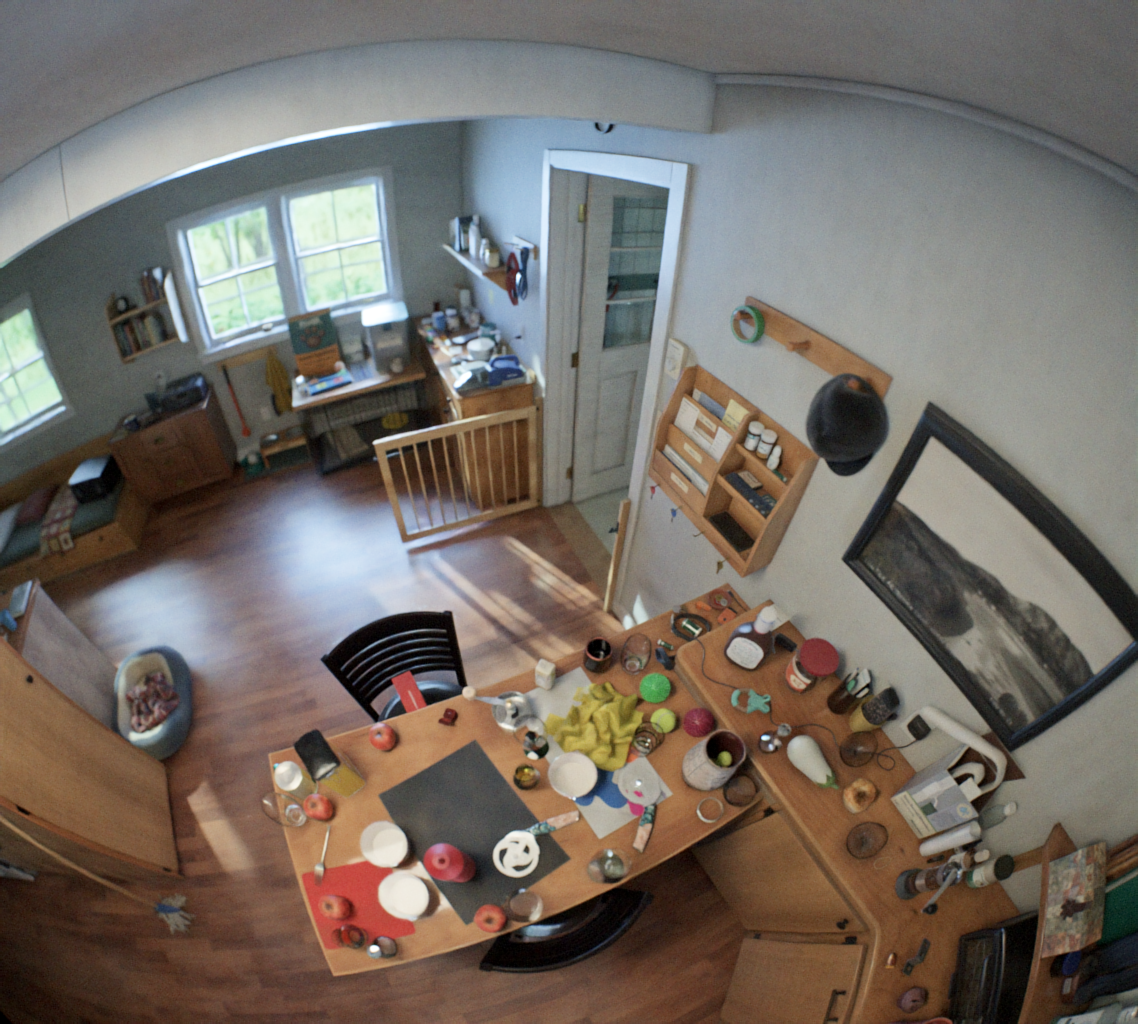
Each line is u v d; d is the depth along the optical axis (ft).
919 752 2.946
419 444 11.490
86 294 6.044
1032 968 0.789
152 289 6.703
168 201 6.145
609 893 3.321
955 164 1.660
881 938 1.922
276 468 10.642
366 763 3.347
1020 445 1.932
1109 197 0.901
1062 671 1.671
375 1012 3.003
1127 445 1.273
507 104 2.478
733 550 4.207
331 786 2.843
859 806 2.746
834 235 2.660
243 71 1.527
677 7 1.354
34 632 3.702
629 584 7.430
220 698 6.137
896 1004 1.408
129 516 8.070
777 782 3.063
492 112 2.480
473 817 3.112
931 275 2.141
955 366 2.209
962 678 2.379
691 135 3.391
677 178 3.717
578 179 5.921
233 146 1.835
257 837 4.593
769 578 4.400
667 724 3.634
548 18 1.675
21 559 6.113
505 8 1.478
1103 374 1.327
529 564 8.925
